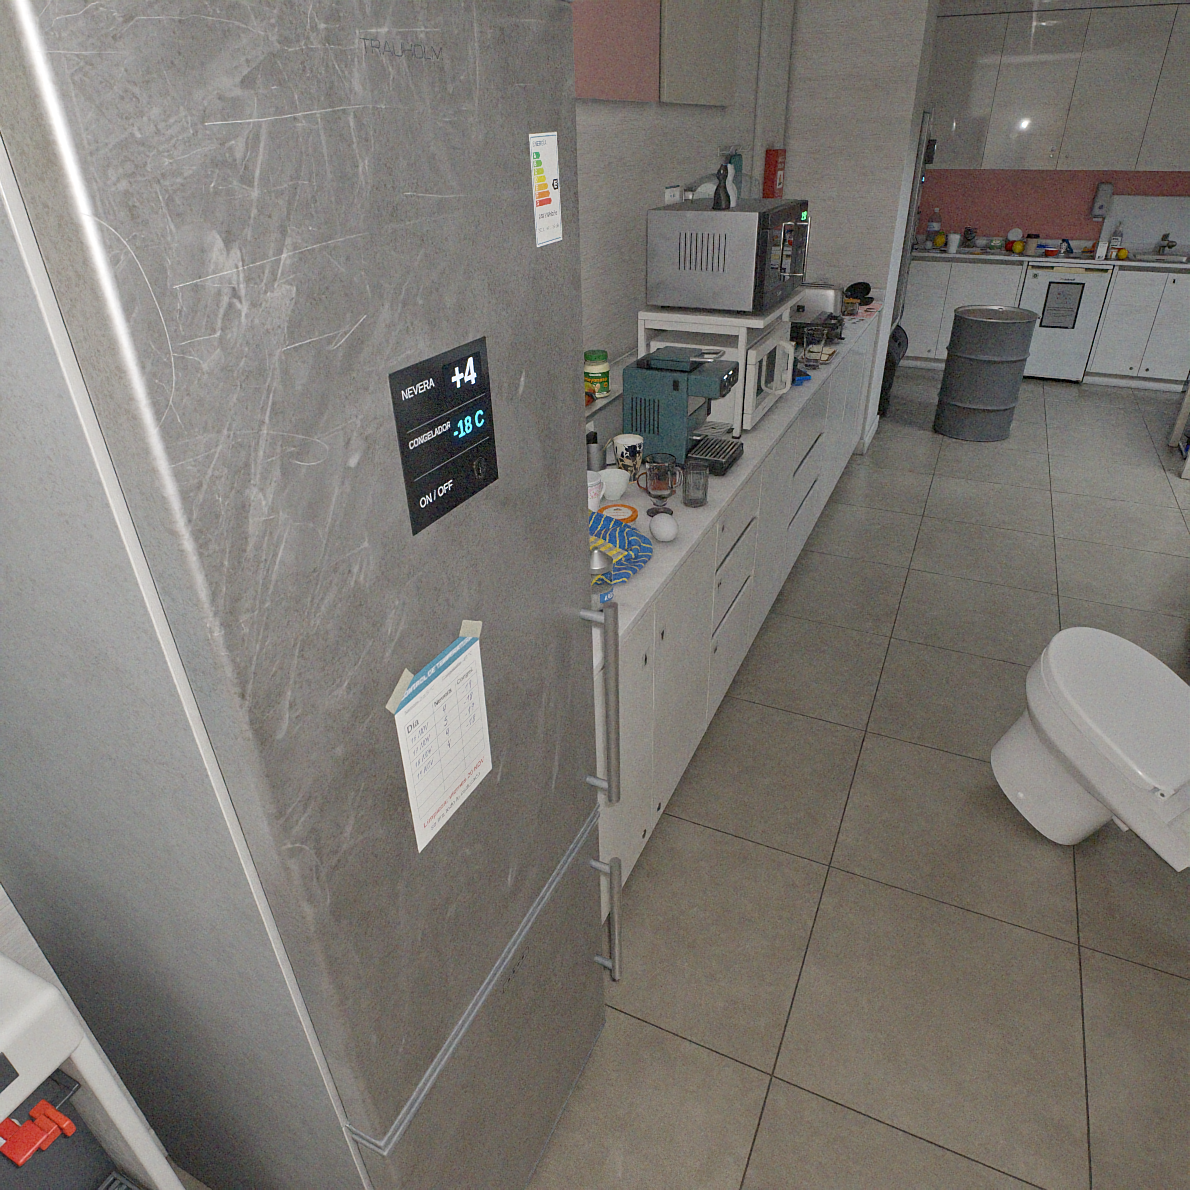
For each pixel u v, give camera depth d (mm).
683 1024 1738
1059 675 1944
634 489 2114
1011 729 2228
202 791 662
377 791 756
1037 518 3922
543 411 906
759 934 1930
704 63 2848
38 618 644
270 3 483
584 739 1234
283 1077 933
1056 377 5956
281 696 614
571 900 1329
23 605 644
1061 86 5364
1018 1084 1607
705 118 3060
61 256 428
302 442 582
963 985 1800
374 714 728
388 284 631
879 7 3699
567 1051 1478
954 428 4925
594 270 2464
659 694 1900
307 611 622
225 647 555
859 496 4197
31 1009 792
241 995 859
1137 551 3600
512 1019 1191
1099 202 5744
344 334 599
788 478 2861
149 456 479
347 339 603
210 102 461
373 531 676
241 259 503
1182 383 5675
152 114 432
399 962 855
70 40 386
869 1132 1538
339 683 674
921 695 2725
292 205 531
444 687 828
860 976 1827
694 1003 1780
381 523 683
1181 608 3171
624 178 2526
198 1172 1415
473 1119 1130
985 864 2096
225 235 489
